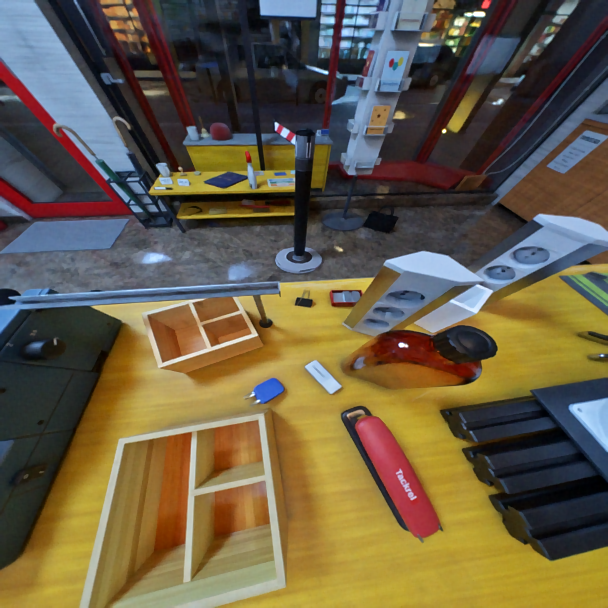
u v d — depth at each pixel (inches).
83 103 50.81
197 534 7.14
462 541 8.49
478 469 9.54
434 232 79.97
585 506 8.11
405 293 9.82
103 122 54.46
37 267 63.89
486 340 5.48
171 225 79.29
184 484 9.19
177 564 7.07
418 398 11.85
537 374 12.86
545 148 74.35
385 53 40.57
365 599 7.56
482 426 9.94
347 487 9.44
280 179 67.18
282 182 65.83
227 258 68.24
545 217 10.07
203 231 77.30
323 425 10.93
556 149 71.38
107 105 53.33
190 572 6.37
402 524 8.53
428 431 10.86
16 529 7.89
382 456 8.63
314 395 11.84
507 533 8.65
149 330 10.85
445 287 7.79
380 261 68.87
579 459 9.21
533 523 7.80
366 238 76.66
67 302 9.50
